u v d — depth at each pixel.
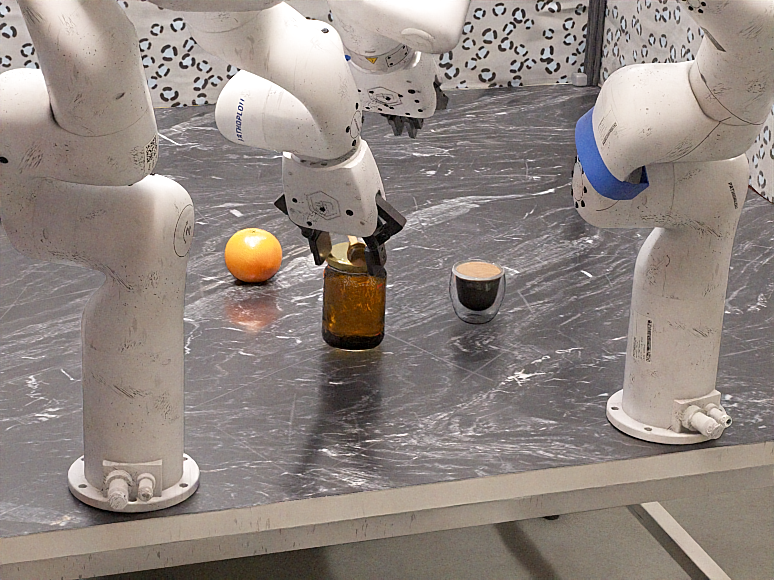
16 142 1.703
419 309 2.331
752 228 2.635
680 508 3.568
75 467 1.907
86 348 1.824
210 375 2.138
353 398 2.099
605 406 2.106
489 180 2.772
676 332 1.997
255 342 2.223
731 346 2.268
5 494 1.873
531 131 2.989
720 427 1.998
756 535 3.487
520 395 2.123
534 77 3.219
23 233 1.786
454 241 2.544
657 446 2.023
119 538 1.839
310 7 3.043
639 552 3.415
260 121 1.896
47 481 1.900
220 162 2.796
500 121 3.029
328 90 1.833
